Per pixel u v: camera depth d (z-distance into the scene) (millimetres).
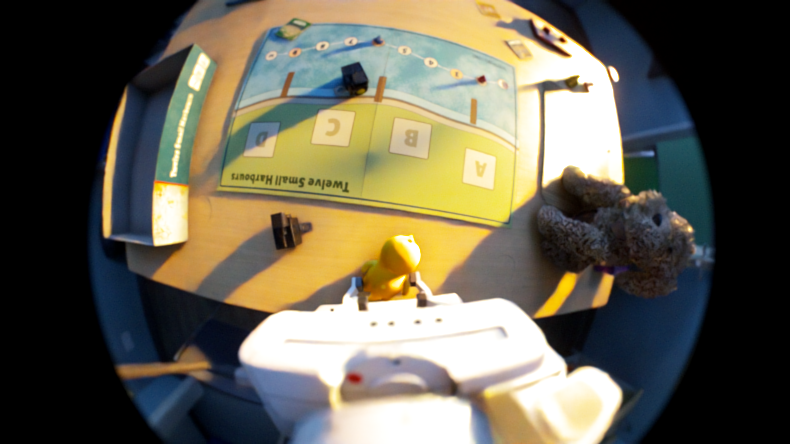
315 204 296
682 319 467
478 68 299
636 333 843
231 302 291
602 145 362
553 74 323
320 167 288
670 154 1112
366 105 285
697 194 769
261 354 79
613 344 1036
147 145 210
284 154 277
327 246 306
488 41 295
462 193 322
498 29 293
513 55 305
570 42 319
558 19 1029
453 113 304
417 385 85
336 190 296
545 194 345
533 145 334
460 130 309
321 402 77
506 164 327
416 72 287
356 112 284
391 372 85
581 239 262
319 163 287
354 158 294
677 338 464
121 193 184
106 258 448
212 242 274
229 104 247
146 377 595
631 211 187
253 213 282
